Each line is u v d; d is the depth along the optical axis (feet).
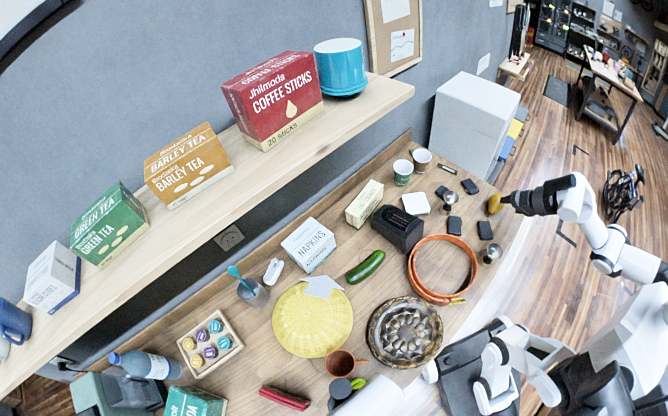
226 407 1.550
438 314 1.757
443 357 3.023
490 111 2.406
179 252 1.001
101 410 0.923
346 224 2.732
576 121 6.529
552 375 1.039
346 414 0.762
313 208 2.719
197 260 2.054
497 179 5.888
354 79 1.381
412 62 2.469
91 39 0.774
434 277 2.084
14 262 0.812
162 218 1.147
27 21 0.430
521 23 4.584
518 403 1.956
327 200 2.814
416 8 2.054
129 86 1.057
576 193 1.136
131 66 1.008
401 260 2.295
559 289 3.349
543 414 1.631
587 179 4.751
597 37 7.633
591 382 0.378
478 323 3.693
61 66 0.723
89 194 1.152
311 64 1.251
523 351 1.579
